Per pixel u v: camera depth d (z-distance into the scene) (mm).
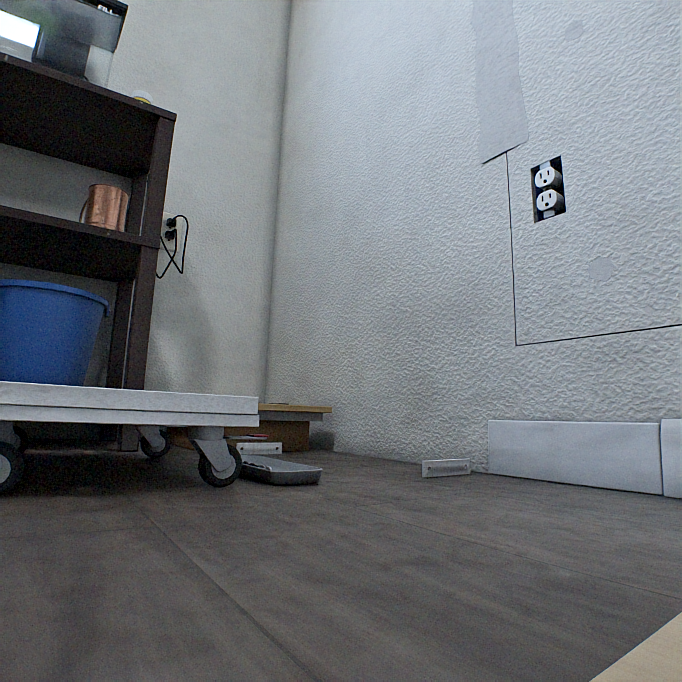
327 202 1237
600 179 612
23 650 144
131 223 1183
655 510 416
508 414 691
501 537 322
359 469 721
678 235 522
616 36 609
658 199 545
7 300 833
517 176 730
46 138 1052
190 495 448
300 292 1300
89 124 1000
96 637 158
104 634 161
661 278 534
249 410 502
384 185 1030
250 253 1446
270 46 1592
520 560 268
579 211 633
